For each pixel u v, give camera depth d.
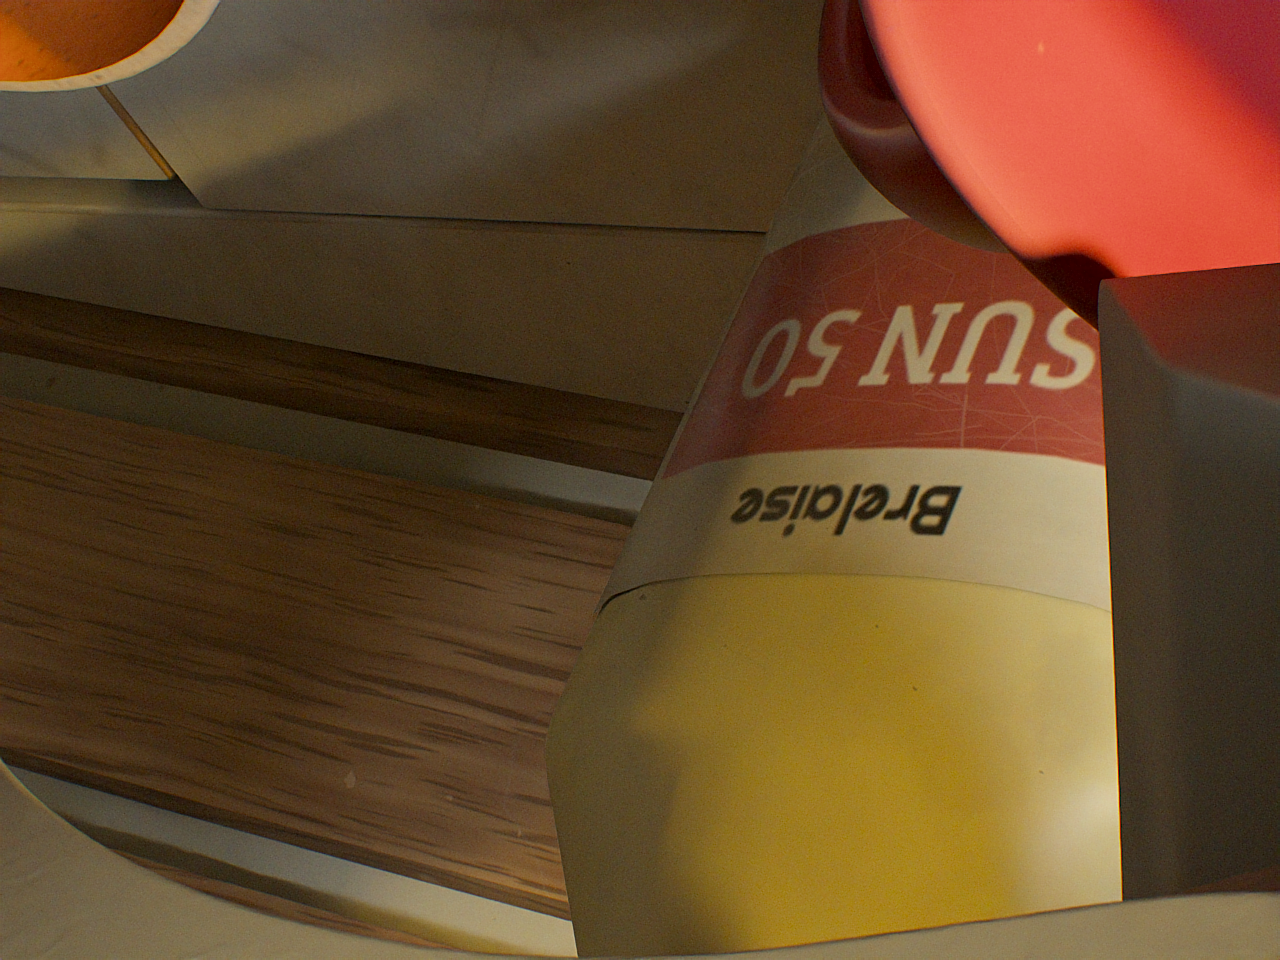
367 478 0.468
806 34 0.353
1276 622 0.154
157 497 0.481
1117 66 0.199
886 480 0.280
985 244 0.219
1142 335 0.166
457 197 0.413
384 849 0.449
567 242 0.411
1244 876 0.113
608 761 0.284
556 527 0.453
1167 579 0.165
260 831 0.462
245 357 0.482
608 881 0.279
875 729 0.265
